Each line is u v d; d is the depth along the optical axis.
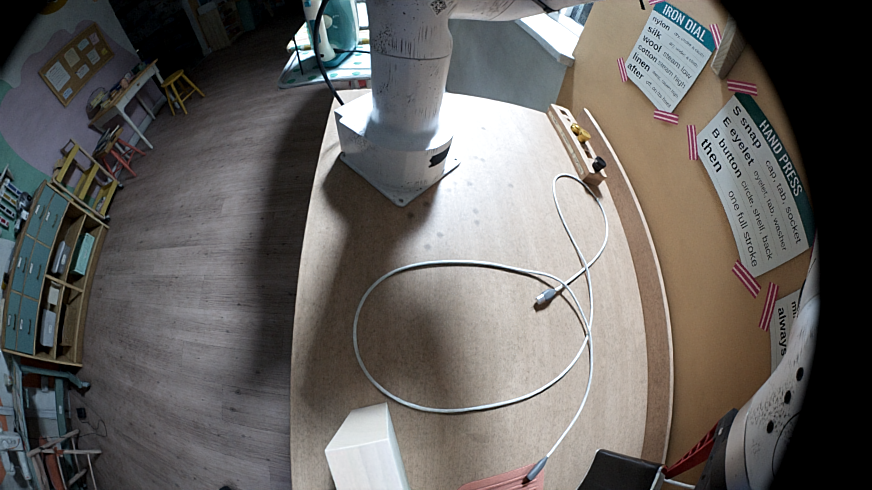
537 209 0.315
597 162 0.295
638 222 0.271
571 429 0.226
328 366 0.257
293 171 1.418
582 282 0.282
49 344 0.687
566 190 0.329
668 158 0.184
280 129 1.553
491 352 0.260
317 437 0.234
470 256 0.293
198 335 1.123
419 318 0.272
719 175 0.092
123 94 0.982
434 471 0.221
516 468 0.217
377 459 0.120
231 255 1.256
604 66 0.245
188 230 1.317
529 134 0.366
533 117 0.385
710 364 0.119
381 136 0.254
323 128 1.536
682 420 0.144
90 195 1.254
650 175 0.233
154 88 1.671
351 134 0.269
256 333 1.132
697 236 0.156
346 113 0.269
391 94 0.202
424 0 0.105
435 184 0.324
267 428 0.996
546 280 0.284
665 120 0.161
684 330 0.181
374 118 0.253
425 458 0.227
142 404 0.979
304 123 1.562
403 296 0.279
